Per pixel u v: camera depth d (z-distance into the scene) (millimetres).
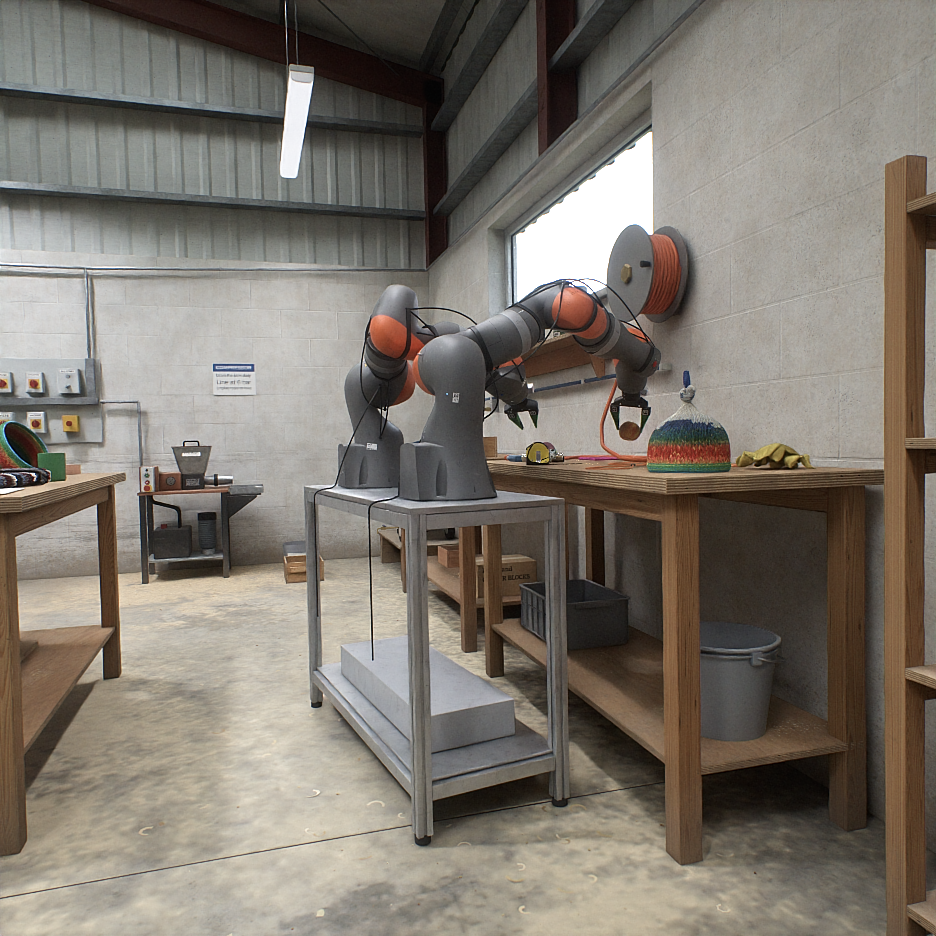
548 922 1494
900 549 1294
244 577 5354
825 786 2034
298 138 4749
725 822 1861
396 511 1828
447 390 1925
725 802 1961
